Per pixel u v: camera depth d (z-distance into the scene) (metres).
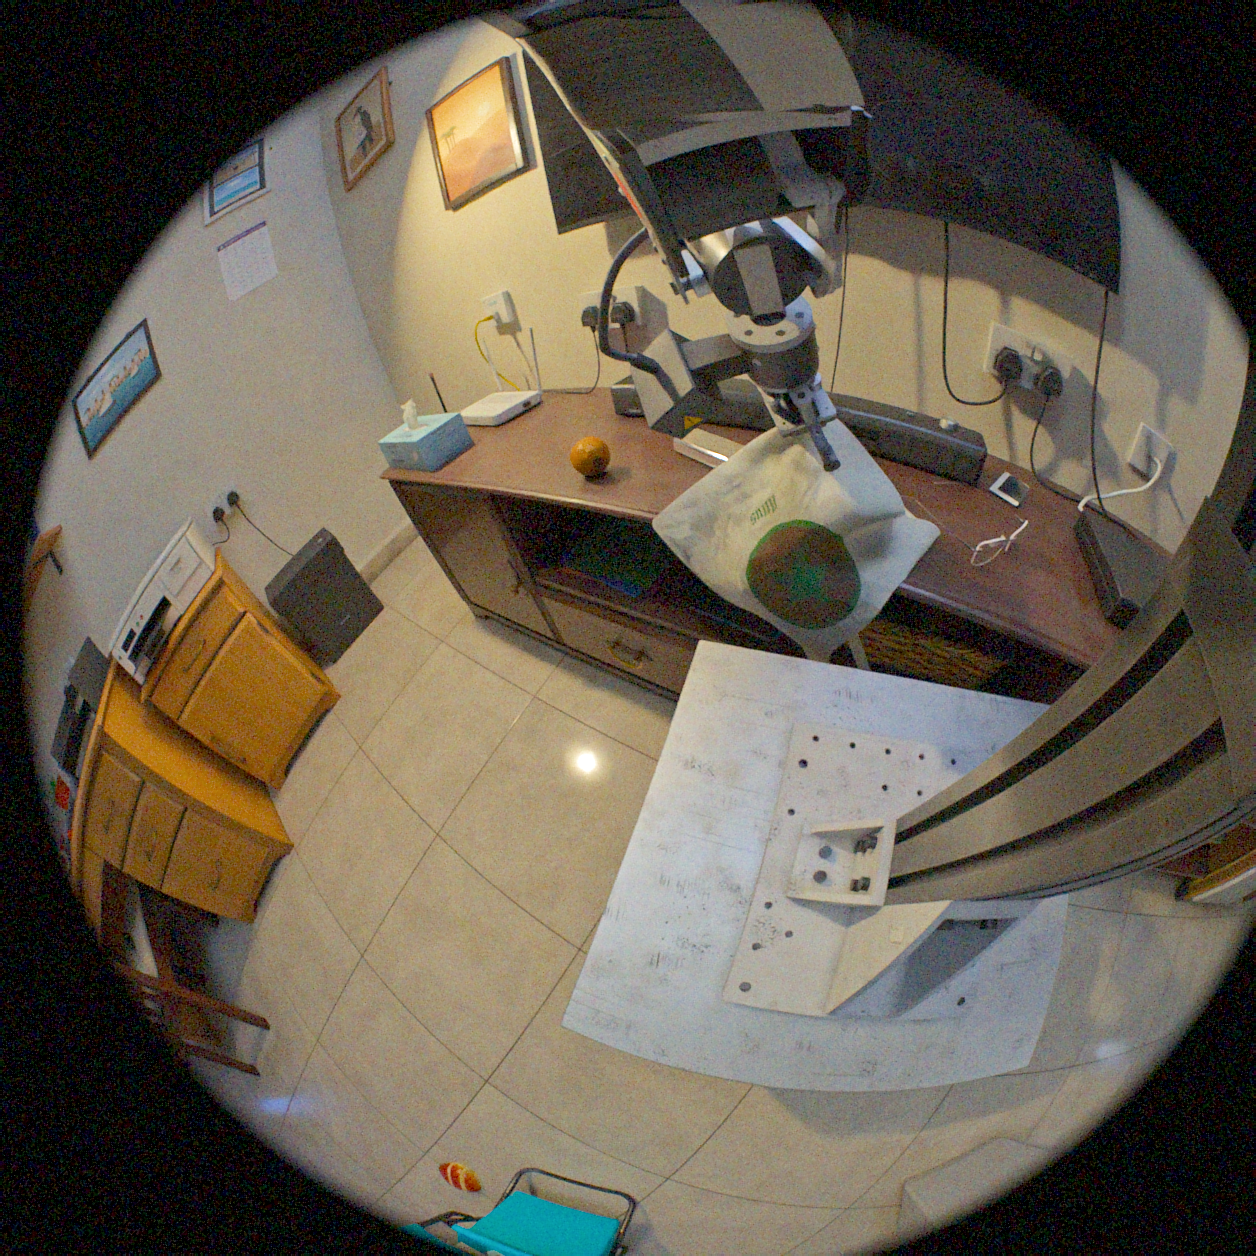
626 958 0.252
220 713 0.618
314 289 0.627
